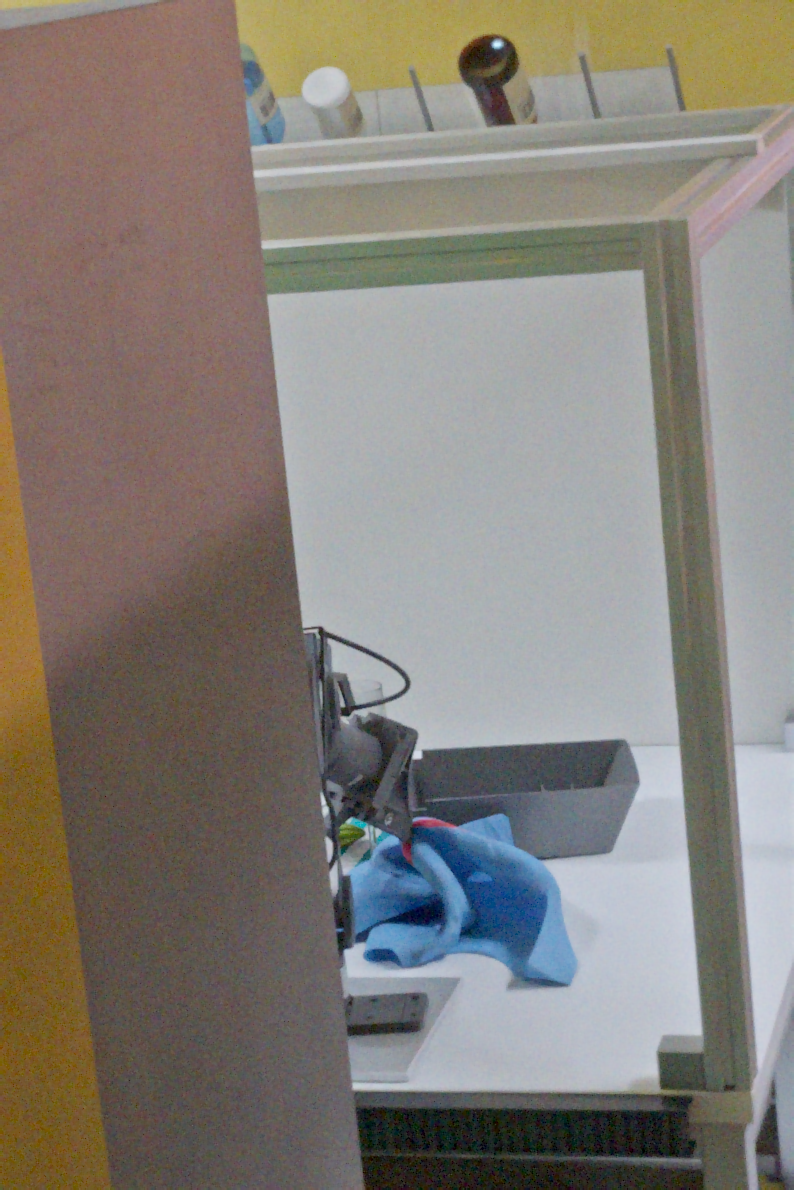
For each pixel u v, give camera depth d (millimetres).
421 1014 2588
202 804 1526
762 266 3205
